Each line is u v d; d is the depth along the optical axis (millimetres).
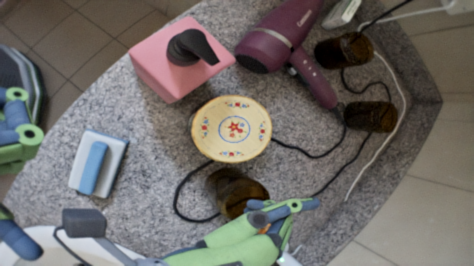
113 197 329
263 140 332
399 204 388
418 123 473
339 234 420
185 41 159
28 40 820
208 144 308
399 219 362
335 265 380
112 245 124
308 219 458
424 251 271
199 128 301
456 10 221
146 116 329
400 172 424
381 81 466
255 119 323
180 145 352
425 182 374
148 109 329
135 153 332
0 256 248
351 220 428
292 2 308
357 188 485
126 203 337
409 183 404
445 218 285
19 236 77
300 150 416
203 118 300
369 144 483
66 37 898
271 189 415
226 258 163
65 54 917
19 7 743
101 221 116
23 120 88
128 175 333
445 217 287
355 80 444
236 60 359
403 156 447
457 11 221
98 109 304
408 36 383
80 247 306
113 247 124
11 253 258
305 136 421
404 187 408
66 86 951
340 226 436
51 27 853
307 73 359
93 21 929
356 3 351
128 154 329
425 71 414
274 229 203
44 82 904
